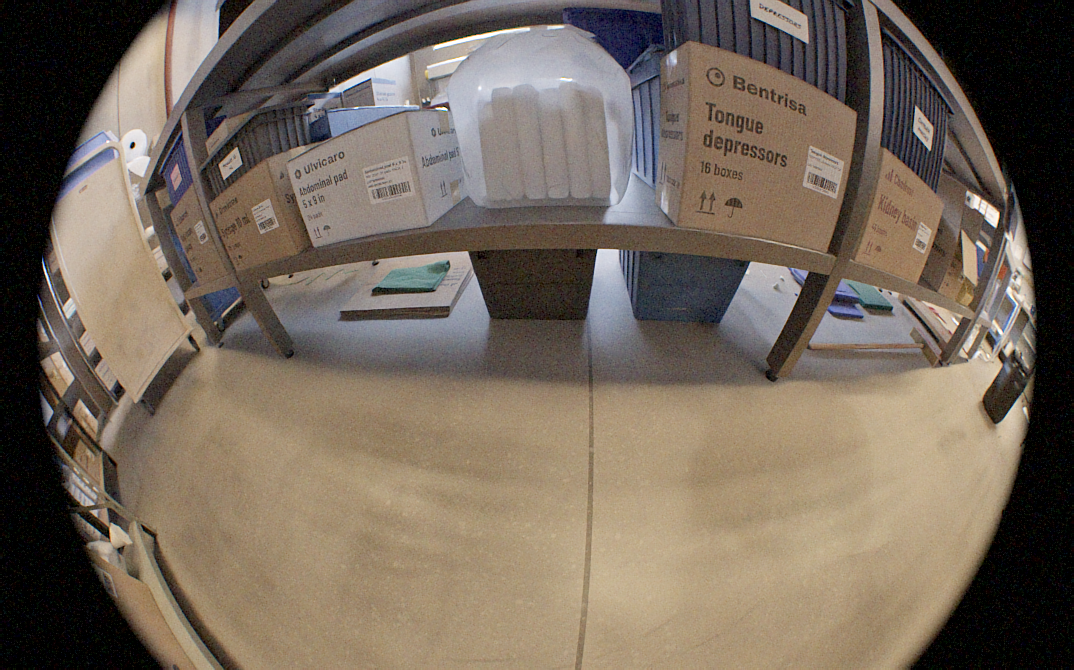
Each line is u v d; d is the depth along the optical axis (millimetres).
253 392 689
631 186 636
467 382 706
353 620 264
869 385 510
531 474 514
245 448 516
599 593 331
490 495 483
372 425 609
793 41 141
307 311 1071
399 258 1378
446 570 369
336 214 454
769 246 377
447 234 450
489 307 861
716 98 252
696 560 343
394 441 577
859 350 630
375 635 251
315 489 465
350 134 347
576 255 700
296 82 530
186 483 357
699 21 185
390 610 297
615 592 329
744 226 370
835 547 248
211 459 457
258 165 345
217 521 319
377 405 657
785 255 378
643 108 526
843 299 836
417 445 570
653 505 440
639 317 836
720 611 257
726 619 241
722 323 810
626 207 481
